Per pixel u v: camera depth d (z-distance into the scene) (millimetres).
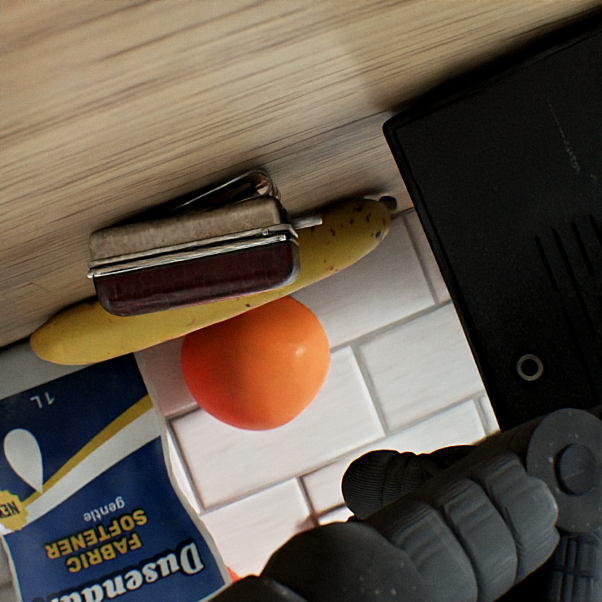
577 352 167
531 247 171
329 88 142
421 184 181
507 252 173
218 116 131
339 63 127
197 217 186
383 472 154
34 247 179
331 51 119
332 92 146
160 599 406
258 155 177
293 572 93
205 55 99
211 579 421
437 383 663
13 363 416
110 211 173
